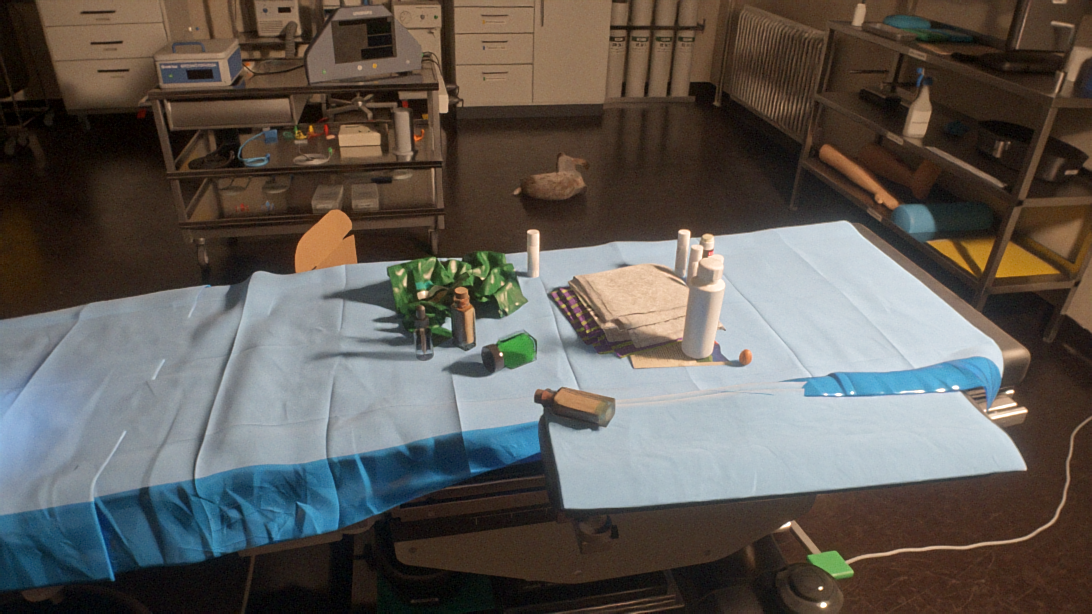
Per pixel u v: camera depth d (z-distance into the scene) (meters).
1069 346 2.492
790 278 1.260
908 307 1.161
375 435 0.889
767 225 3.344
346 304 1.168
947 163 2.446
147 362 1.067
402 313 1.138
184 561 0.862
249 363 1.030
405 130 2.800
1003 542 1.707
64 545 0.838
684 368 1.029
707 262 0.983
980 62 2.342
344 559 1.392
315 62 2.538
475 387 0.983
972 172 2.351
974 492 1.864
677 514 1.054
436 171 2.766
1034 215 2.610
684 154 4.202
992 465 0.777
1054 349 2.489
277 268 2.826
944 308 1.153
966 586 1.601
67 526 0.830
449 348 1.065
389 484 0.900
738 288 1.232
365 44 2.617
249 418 0.924
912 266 1.278
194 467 0.861
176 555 0.862
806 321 1.143
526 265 1.295
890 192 2.960
